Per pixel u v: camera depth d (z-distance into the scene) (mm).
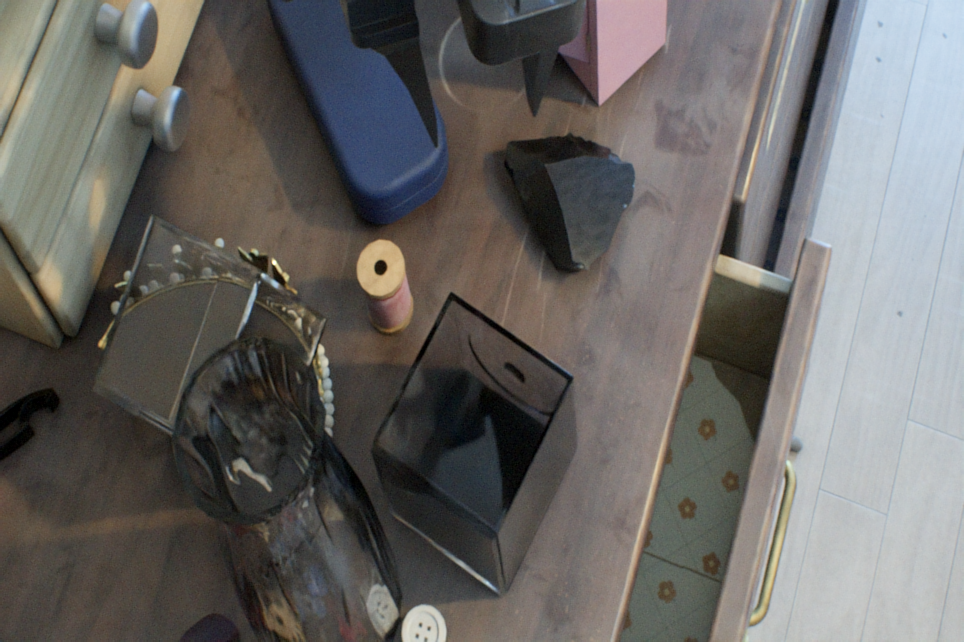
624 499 868
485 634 851
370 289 877
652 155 935
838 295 1786
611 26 898
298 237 940
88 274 921
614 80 941
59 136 853
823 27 1566
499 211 933
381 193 902
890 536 1691
